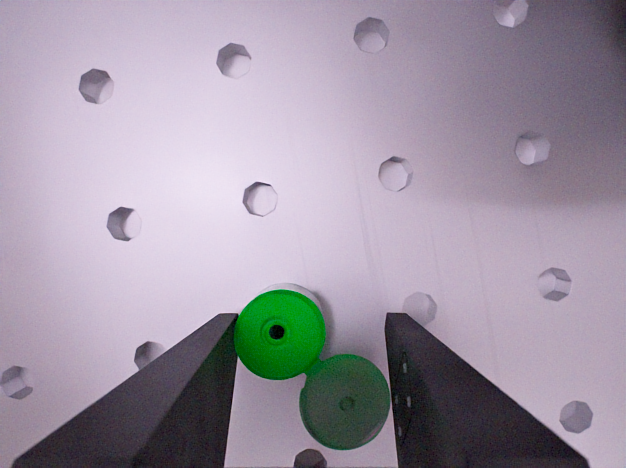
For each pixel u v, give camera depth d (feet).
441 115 0.588
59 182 0.590
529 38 0.584
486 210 0.593
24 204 0.591
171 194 0.591
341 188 0.592
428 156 0.590
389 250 0.595
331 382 0.540
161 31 0.582
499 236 0.595
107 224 0.594
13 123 0.587
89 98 0.606
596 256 0.596
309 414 0.539
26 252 0.594
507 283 0.597
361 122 0.588
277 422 0.605
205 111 0.587
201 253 0.595
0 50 0.583
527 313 0.599
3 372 0.603
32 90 0.585
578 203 0.593
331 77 0.585
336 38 0.583
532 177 0.592
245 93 0.586
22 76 0.584
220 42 0.583
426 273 0.597
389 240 0.595
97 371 0.601
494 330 0.600
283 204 0.592
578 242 0.595
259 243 0.594
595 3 0.582
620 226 0.595
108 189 0.591
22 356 0.600
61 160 0.589
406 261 0.596
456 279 0.597
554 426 0.606
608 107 0.588
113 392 0.339
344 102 0.587
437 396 0.328
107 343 0.599
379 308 0.598
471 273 0.597
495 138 0.589
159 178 0.590
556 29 0.584
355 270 0.596
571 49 0.585
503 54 0.585
